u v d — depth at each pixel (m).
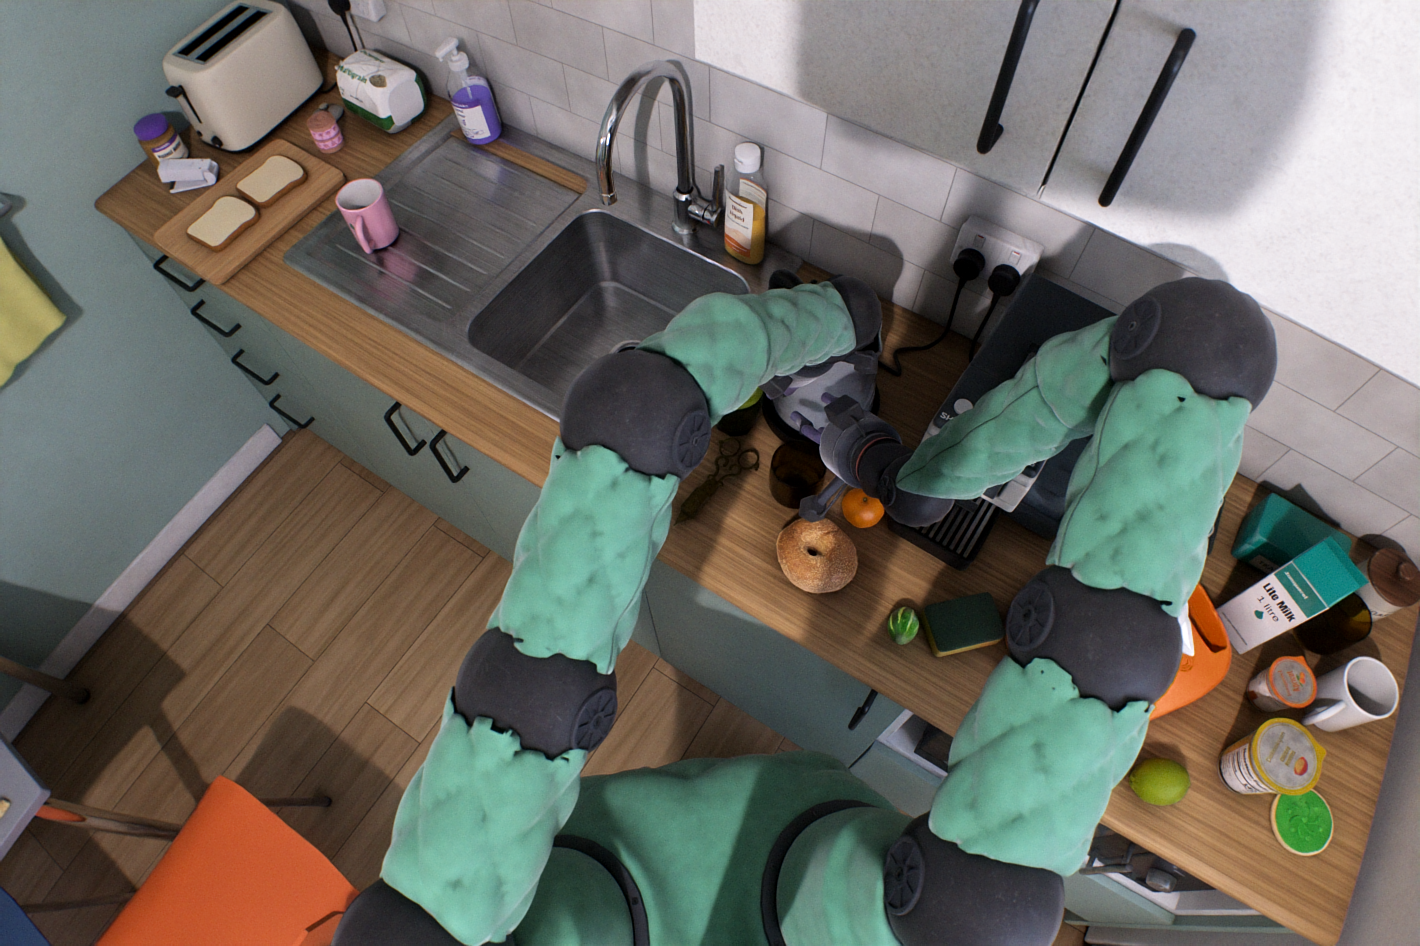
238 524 2.089
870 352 0.943
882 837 0.561
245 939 1.242
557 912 0.547
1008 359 0.941
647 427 0.489
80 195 1.401
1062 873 0.476
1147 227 0.618
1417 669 1.049
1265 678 0.978
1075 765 0.446
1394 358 0.573
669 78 1.103
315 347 1.274
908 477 0.757
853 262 1.303
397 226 1.373
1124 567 0.451
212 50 1.366
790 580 1.071
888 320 1.307
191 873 1.278
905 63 0.625
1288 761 0.879
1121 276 1.039
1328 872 0.912
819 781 0.699
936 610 1.039
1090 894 1.361
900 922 0.486
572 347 1.480
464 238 1.382
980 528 1.081
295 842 1.307
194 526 2.063
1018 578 1.097
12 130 1.219
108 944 1.204
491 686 0.474
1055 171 0.627
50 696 1.848
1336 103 0.465
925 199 1.123
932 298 1.268
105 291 1.548
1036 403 0.595
